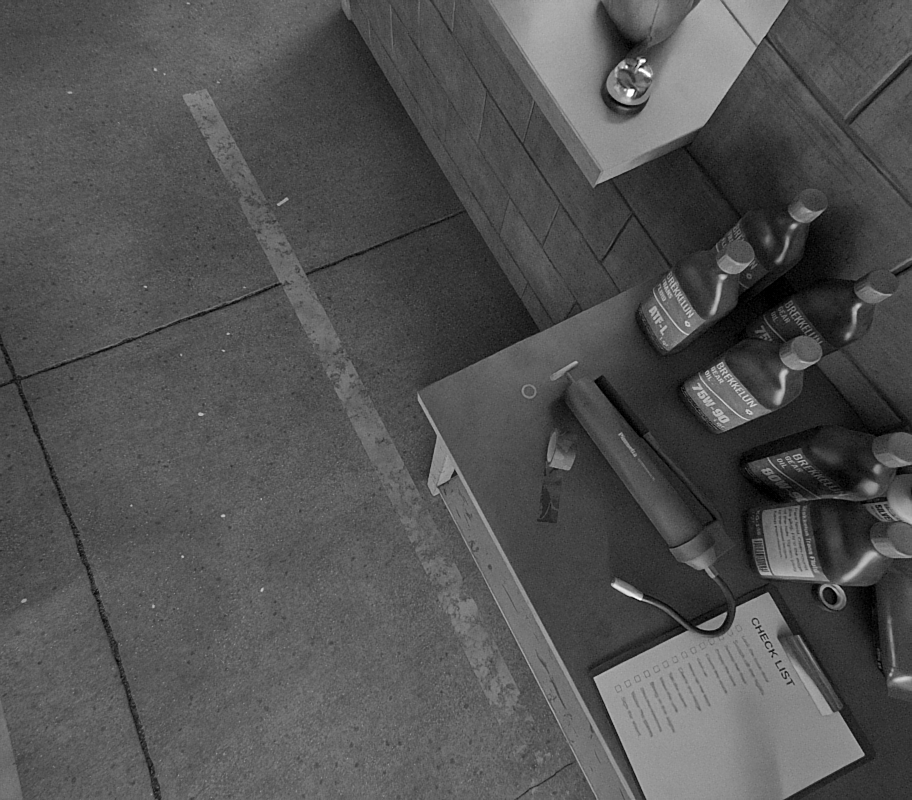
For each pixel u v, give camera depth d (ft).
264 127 6.661
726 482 2.794
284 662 4.911
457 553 5.338
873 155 2.413
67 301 5.751
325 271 6.155
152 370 5.612
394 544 5.307
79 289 5.803
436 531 5.383
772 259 2.606
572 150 3.085
